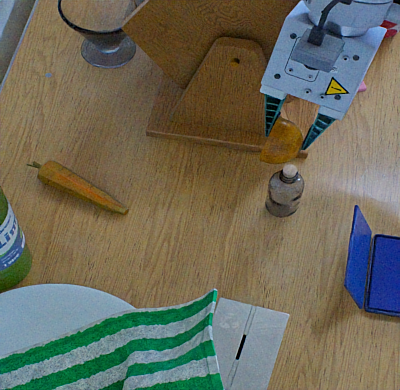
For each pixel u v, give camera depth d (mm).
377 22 788
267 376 849
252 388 843
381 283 988
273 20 912
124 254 1013
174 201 1051
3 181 1062
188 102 1044
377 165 1082
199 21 934
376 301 976
